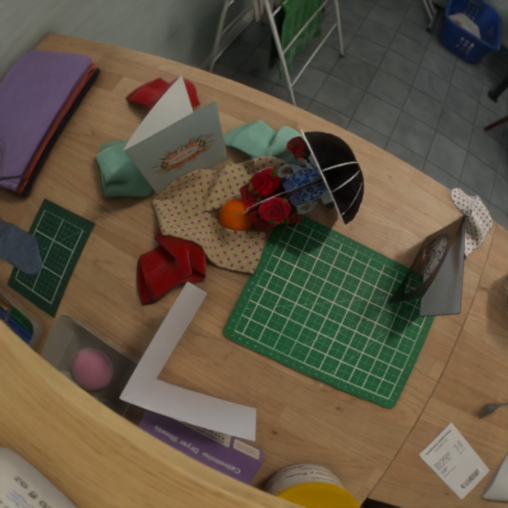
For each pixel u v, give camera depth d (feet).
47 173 1.943
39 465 0.468
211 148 1.727
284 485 1.403
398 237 1.860
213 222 1.844
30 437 0.478
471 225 1.785
